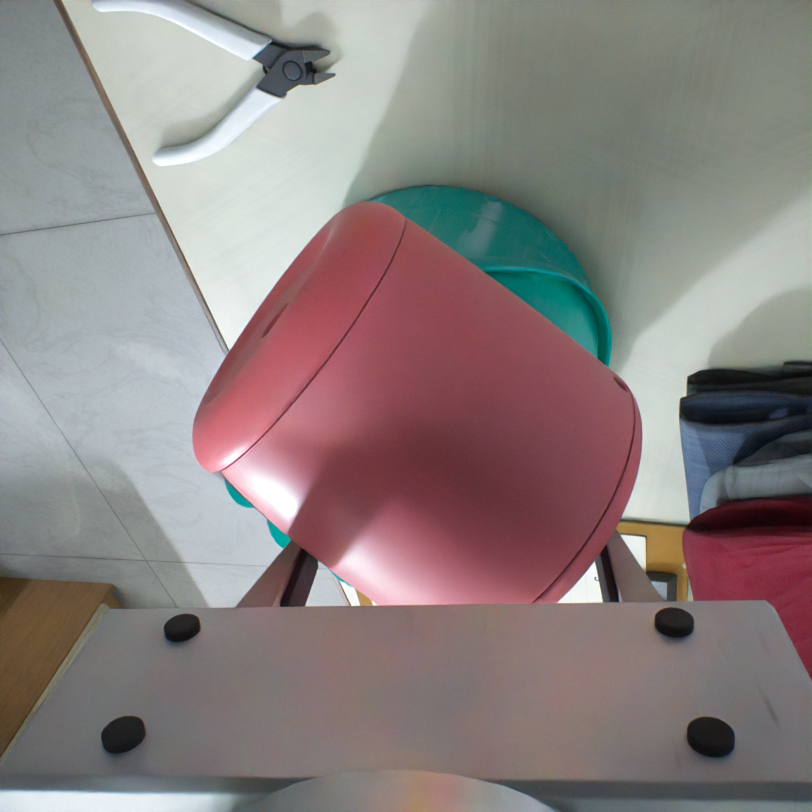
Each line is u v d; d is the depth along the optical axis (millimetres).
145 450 1893
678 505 541
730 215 413
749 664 130
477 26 389
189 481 1920
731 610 143
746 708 122
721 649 134
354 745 121
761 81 371
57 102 1376
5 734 2001
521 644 139
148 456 1903
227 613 154
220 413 189
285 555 220
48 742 127
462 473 186
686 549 436
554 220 440
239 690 134
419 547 192
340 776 111
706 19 362
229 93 445
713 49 368
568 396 198
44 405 1890
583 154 414
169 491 1965
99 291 1620
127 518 2084
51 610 2288
